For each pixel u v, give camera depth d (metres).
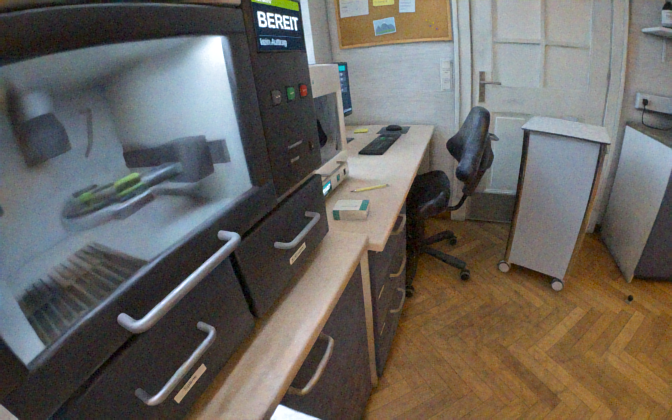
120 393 0.220
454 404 0.998
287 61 0.450
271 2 0.383
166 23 0.236
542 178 1.261
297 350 0.420
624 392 0.809
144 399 0.230
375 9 1.705
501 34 1.521
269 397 0.351
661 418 0.643
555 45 1.411
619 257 1.458
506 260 1.581
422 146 1.487
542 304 1.356
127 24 0.198
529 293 1.445
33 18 0.121
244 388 0.364
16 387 0.128
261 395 0.354
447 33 1.626
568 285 1.429
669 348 0.877
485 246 1.890
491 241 1.930
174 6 0.239
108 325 0.216
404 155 1.374
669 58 1.066
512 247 1.529
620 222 1.482
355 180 1.147
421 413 0.990
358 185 1.099
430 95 1.885
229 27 0.319
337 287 0.543
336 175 1.055
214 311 0.352
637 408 0.728
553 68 1.486
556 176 1.205
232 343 0.387
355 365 0.790
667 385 0.740
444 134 1.982
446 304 1.490
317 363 0.541
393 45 1.802
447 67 1.738
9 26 0.106
